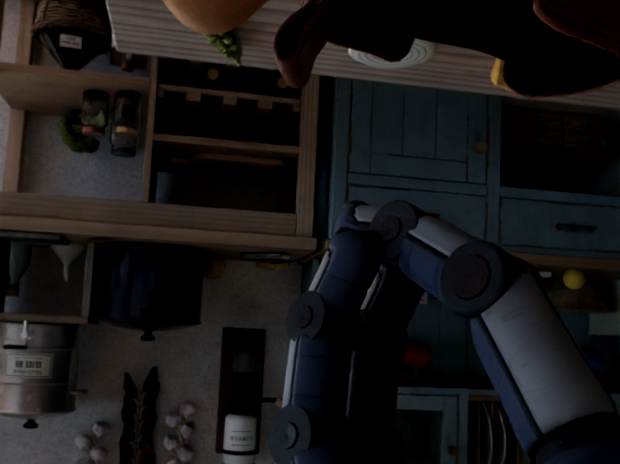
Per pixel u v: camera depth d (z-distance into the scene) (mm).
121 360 2223
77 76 1864
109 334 2223
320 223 2069
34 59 2257
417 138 1989
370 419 176
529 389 133
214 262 2143
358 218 183
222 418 2245
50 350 1932
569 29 178
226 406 2251
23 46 2194
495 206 2010
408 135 1985
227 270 2311
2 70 1838
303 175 1939
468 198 1996
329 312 169
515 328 139
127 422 2166
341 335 173
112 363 2217
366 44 228
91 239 1903
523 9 234
